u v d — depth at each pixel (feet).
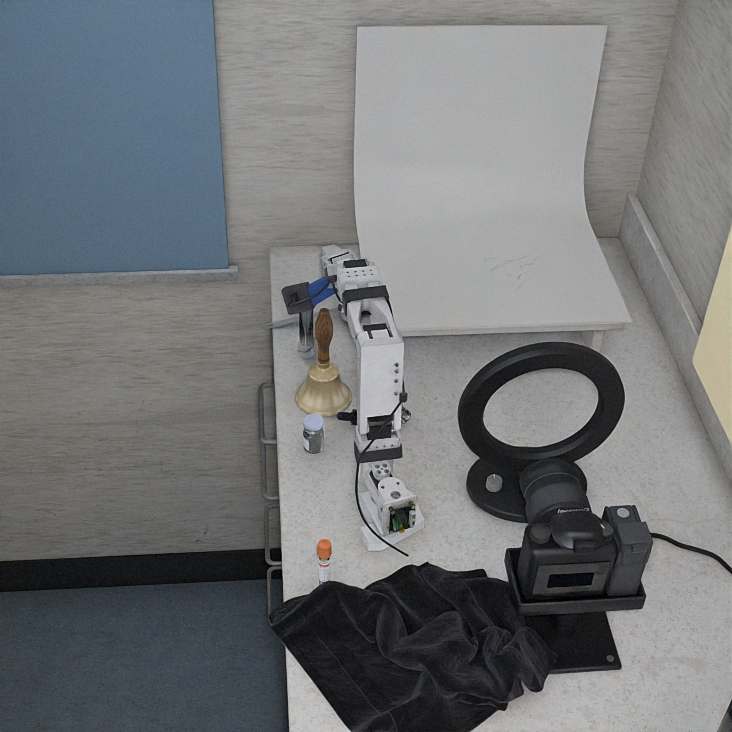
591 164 6.056
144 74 5.431
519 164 5.922
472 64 5.530
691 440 5.130
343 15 5.369
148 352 6.644
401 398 4.435
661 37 5.594
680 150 5.524
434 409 5.236
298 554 4.550
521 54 5.518
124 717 7.229
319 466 4.932
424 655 3.978
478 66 5.540
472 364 5.491
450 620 4.180
